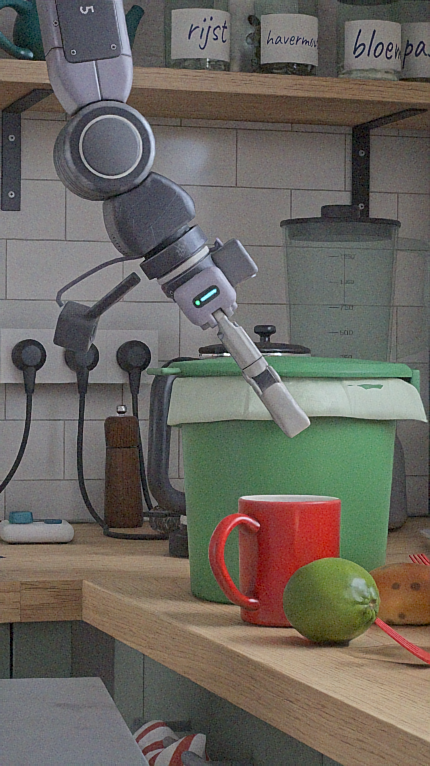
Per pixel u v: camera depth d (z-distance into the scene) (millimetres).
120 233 1170
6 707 1330
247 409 1524
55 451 2355
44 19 1172
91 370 2324
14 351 2279
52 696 1376
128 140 1159
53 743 1204
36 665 1768
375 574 1457
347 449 1545
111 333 2332
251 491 1541
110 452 2298
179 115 2373
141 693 1691
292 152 2445
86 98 1161
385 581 1443
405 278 2495
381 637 1376
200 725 1518
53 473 2355
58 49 1159
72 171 1157
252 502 1429
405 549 2050
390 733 1040
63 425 2358
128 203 1166
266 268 2436
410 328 2497
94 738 1221
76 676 1821
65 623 1776
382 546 1592
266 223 2436
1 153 2329
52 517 2355
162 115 2374
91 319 1209
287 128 2443
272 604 1421
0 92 2184
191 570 1608
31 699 1363
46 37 1177
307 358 1565
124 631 1592
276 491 1536
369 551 1571
